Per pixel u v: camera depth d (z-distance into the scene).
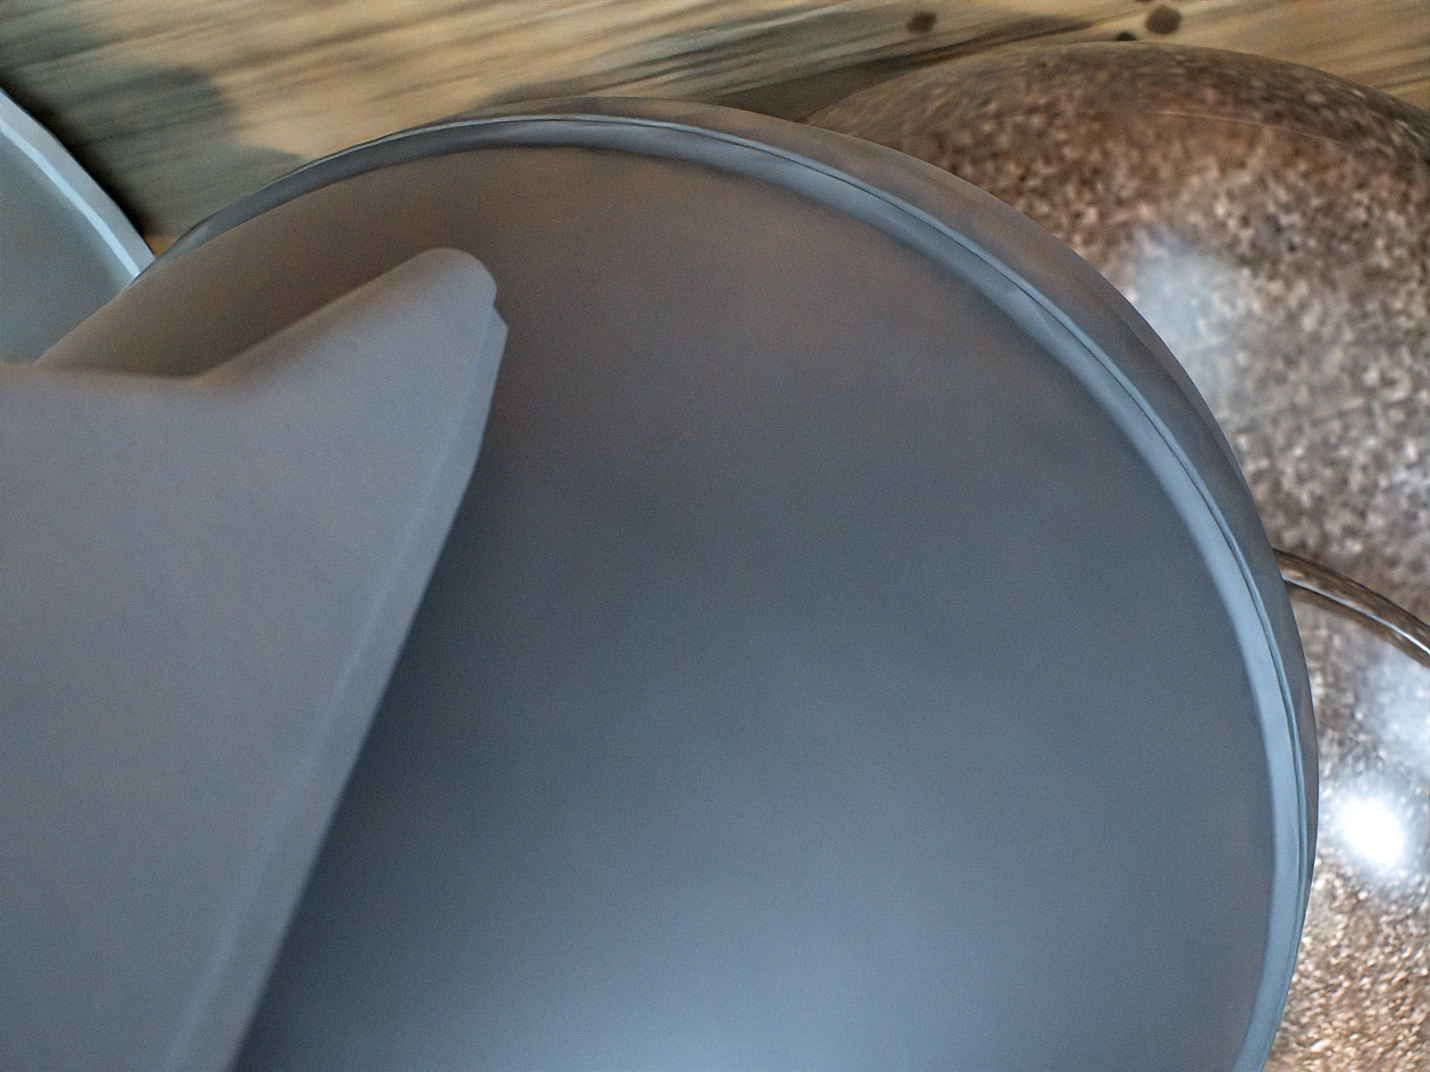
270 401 0.061
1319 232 0.219
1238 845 0.104
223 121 0.285
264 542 0.056
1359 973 0.214
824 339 0.098
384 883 0.080
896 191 0.111
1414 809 0.212
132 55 0.282
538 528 0.087
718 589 0.087
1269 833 0.110
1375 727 0.210
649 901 0.082
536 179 0.105
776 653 0.087
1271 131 0.224
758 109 0.275
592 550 0.087
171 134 0.287
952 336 0.103
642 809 0.083
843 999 0.085
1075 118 0.225
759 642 0.087
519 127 0.112
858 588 0.090
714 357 0.095
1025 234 0.121
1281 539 0.215
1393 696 0.211
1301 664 0.115
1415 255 0.220
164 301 0.101
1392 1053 0.219
